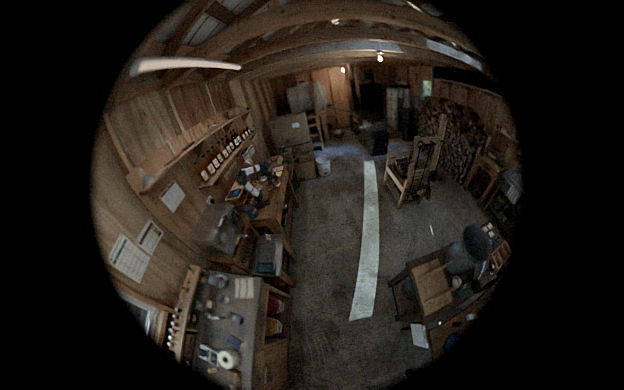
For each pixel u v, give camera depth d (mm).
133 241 408
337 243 1826
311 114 4030
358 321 994
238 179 1124
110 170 296
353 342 817
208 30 637
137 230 462
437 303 469
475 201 1445
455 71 1228
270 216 1261
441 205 1727
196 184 1048
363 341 798
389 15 391
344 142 4171
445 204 1707
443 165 2270
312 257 1744
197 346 360
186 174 940
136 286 299
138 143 518
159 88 603
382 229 1801
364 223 1962
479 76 751
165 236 691
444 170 2255
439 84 2085
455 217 1461
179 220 798
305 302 1291
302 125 2824
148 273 437
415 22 368
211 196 1195
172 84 636
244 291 740
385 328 838
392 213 1950
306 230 2106
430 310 459
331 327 1008
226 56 1290
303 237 2019
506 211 719
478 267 409
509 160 735
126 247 340
